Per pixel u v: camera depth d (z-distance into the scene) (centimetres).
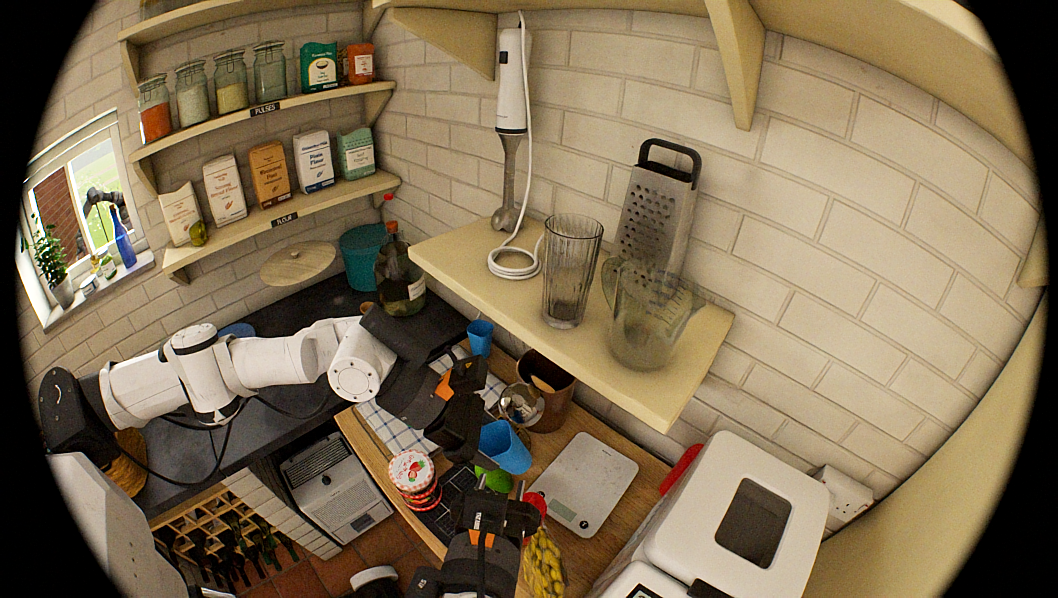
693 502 37.8
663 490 65.9
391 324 42.0
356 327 43.5
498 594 27.3
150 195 61.5
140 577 10.6
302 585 91.8
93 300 49.4
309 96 76.1
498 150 76.2
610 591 32.6
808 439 47.9
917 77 17.7
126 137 47.8
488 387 87.0
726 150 44.4
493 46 64.0
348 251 112.3
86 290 46.9
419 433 74.7
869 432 38.4
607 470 70.9
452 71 76.1
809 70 31.1
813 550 28.2
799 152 36.9
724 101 41.5
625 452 76.7
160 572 15.4
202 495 67.8
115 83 37.0
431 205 104.1
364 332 42.6
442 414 45.9
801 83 32.7
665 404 37.7
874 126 27.6
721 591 27.3
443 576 28.4
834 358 41.6
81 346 46.5
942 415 26.7
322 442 111.5
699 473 41.6
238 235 76.1
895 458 34.3
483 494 32.2
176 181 67.7
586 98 56.7
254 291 103.5
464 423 47.9
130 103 44.5
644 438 78.4
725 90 40.7
